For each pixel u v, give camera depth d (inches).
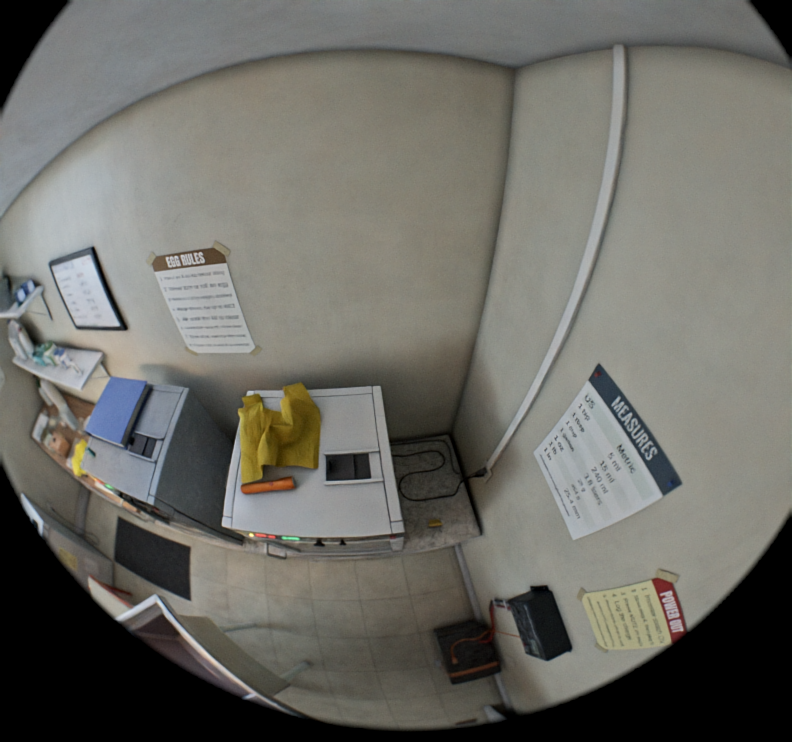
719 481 4.49
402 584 38.66
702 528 3.81
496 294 32.45
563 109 16.58
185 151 19.36
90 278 21.11
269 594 29.81
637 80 9.12
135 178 18.56
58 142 8.17
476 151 25.55
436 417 48.95
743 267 5.62
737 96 3.19
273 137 21.31
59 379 17.81
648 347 11.91
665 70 6.85
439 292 33.76
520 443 26.44
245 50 13.69
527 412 25.39
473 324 37.65
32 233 12.38
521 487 25.04
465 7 9.98
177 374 33.35
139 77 9.48
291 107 20.22
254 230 25.55
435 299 34.20
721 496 3.83
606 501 12.53
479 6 9.60
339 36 14.86
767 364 3.80
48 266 16.81
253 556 38.60
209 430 30.99
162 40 6.62
